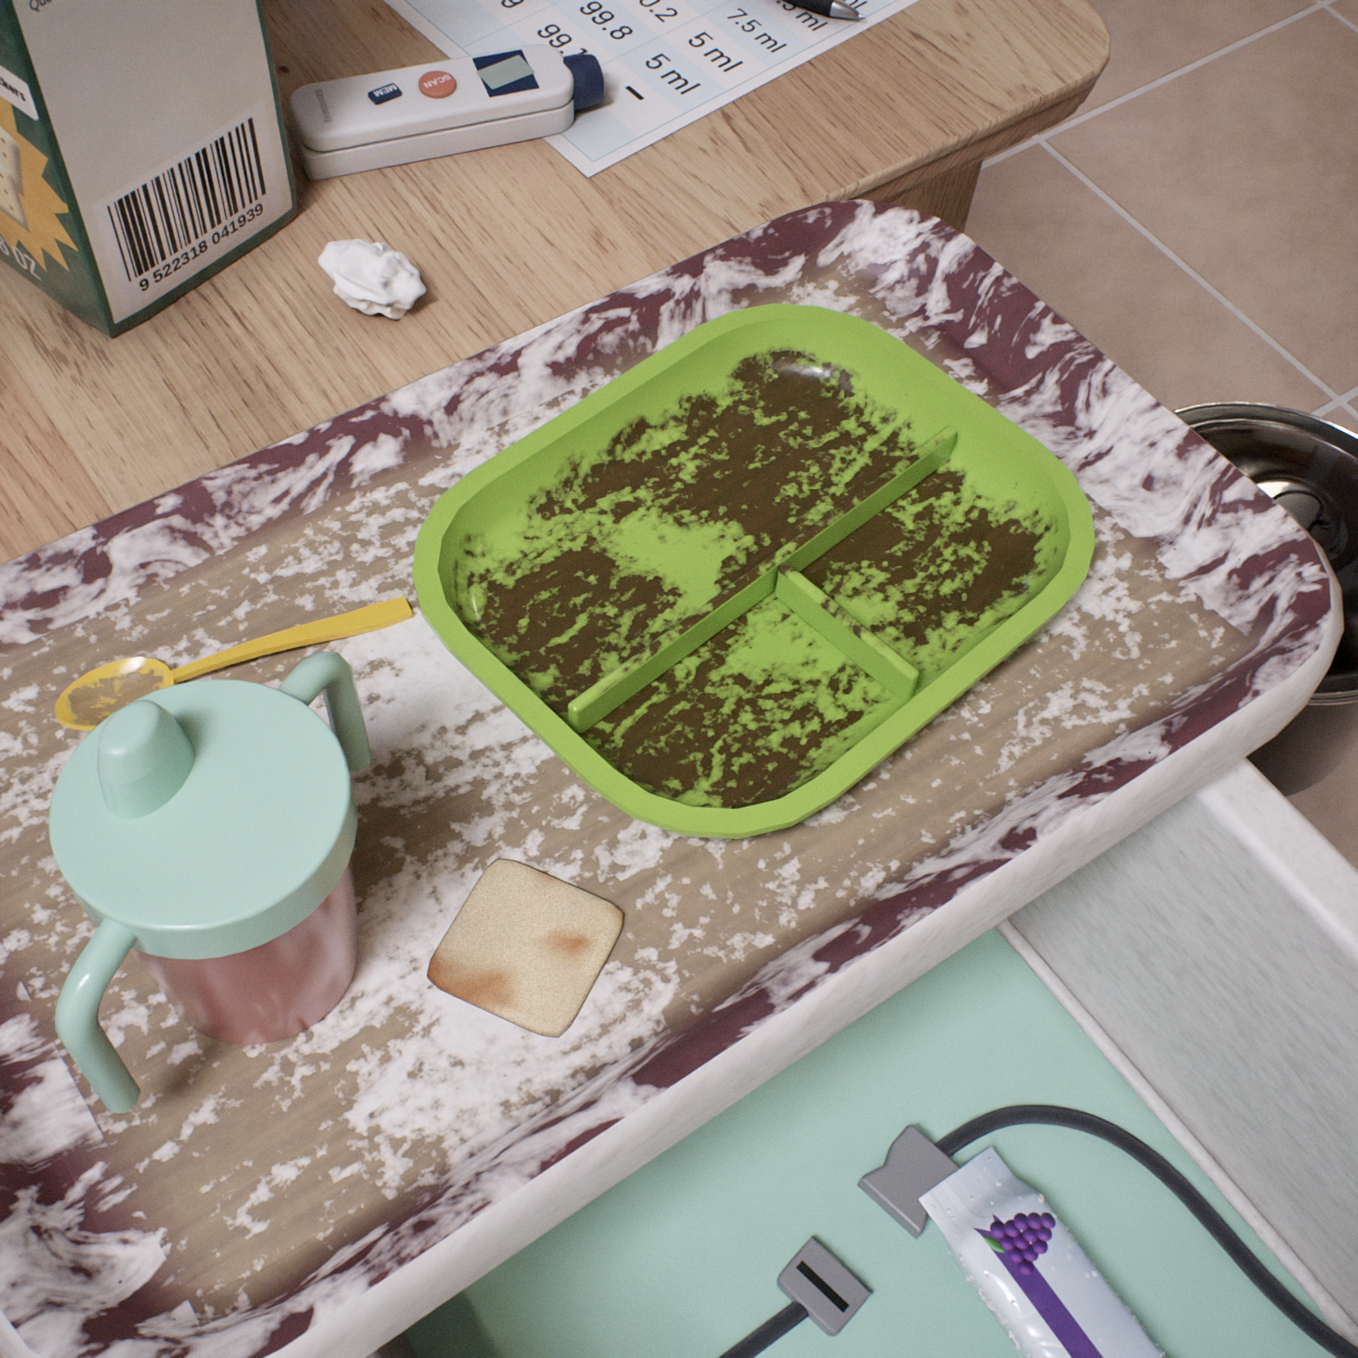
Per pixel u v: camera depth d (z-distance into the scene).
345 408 0.686
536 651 0.596
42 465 0.659
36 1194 0.480
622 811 0.564
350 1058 0.511
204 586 0.611
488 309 0.721
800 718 0.585
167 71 0.632
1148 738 0.567
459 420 0.652
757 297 0.706
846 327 0.667
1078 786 0.555
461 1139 0.498
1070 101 0.839
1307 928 0.605
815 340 0.673
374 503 0.636
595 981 0.528
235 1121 0.499
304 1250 0.478
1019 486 0.638
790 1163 0.709
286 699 0.466
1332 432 1.470
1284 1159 0.693
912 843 0.561
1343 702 1.321
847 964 0.513
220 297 0.714
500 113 0.760
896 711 0.581
